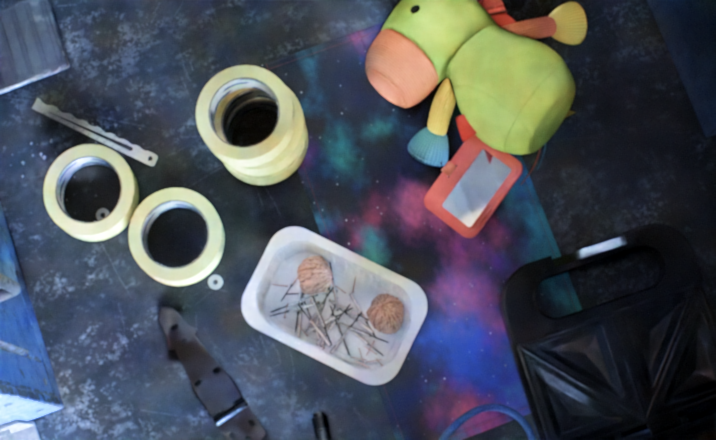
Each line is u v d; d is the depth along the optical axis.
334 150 1.488
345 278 1.458
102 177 1.485
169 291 1.460
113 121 1.498
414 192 1.479
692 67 1.454
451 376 1.439
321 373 1.442
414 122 1.494
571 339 1.397
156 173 1.486
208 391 1.436
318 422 1.413
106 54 1.514
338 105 1.498
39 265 1.466
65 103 1.502
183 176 1.485
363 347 1.443
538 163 1.488
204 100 1.390
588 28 1.520
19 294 1.383
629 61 1.512
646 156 1.490
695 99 1.482
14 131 1.496
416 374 1.439
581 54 1.513
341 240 1.468
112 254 1.468
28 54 1.414
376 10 1.524
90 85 1.507
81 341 1.449
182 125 1.497
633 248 1.408
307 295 1.456
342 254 1.402
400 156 1.487
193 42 1.516
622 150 1.491
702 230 1.473
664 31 1.503
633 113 1.500
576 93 1.504
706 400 1.381
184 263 1.466
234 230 1.473
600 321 1.395
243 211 1.478
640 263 1.466
